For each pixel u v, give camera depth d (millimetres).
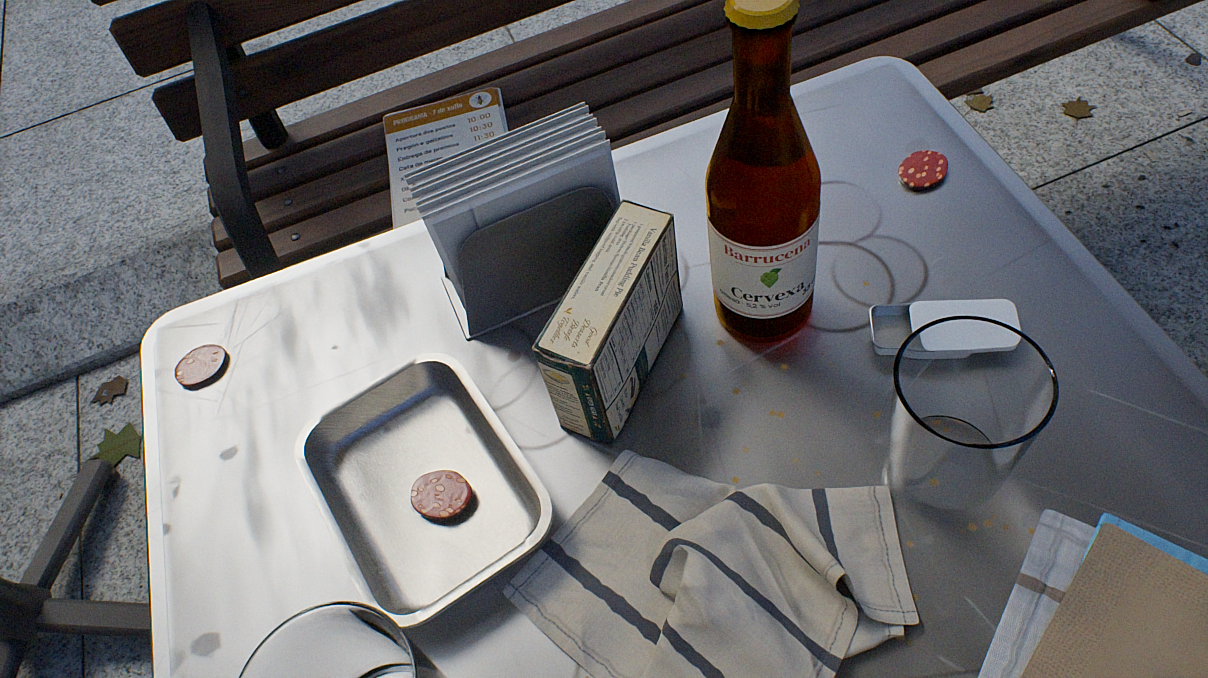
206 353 598
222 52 976
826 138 638
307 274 632
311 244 1050
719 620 419
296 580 499
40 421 1528
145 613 1238
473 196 504
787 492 473
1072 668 414
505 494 511
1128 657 413
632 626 455
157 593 507
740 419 518
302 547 510
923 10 1136
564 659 454
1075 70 1660
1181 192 1467
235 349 602
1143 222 1443
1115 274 1394
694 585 421
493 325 580
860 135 635
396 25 1104
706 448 510
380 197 1079
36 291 1569
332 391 571
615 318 464
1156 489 461
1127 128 1562
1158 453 472
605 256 486
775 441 507
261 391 579
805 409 516
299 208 1091
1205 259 1387
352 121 1180
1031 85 1654
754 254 474
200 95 919
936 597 445
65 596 1329
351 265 631
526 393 549
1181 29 1683
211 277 1593
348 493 526
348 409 535
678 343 555
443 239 515
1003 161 603
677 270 538
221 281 1040
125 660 1258
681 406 529
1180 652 411
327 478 527
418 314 597
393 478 528
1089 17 1079
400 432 545
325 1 1062
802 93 668
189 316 625
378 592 472
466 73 1205
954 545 459
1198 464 465
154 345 614
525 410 542
